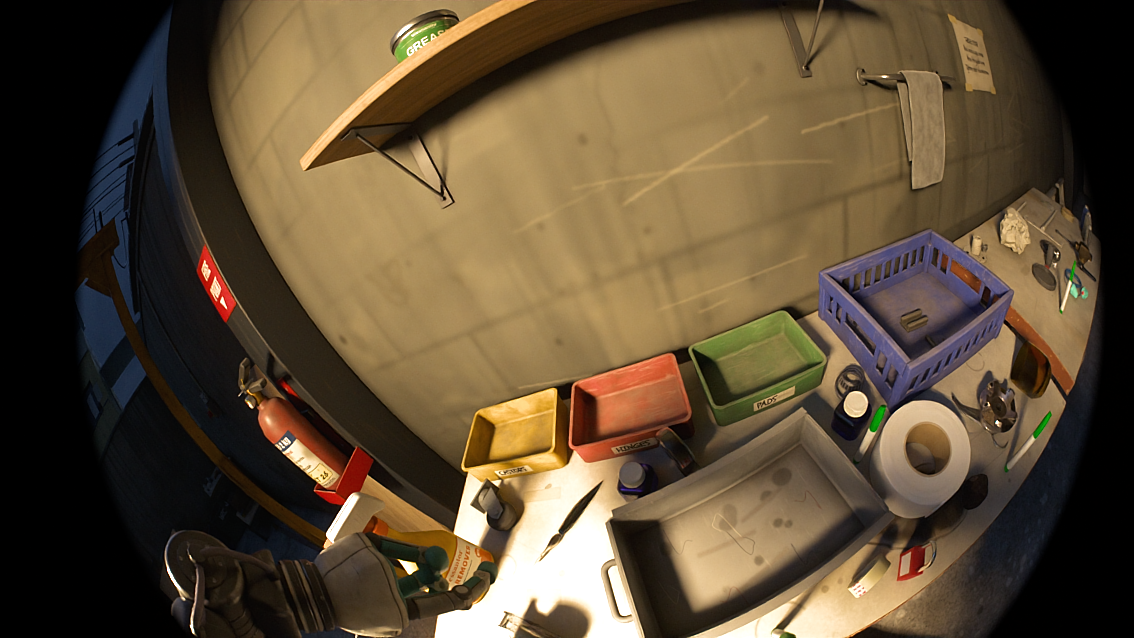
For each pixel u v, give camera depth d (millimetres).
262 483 1623
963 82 223
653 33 331
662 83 372
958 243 425
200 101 197
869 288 483
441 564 184
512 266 526
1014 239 241
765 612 176
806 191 449
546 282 543
